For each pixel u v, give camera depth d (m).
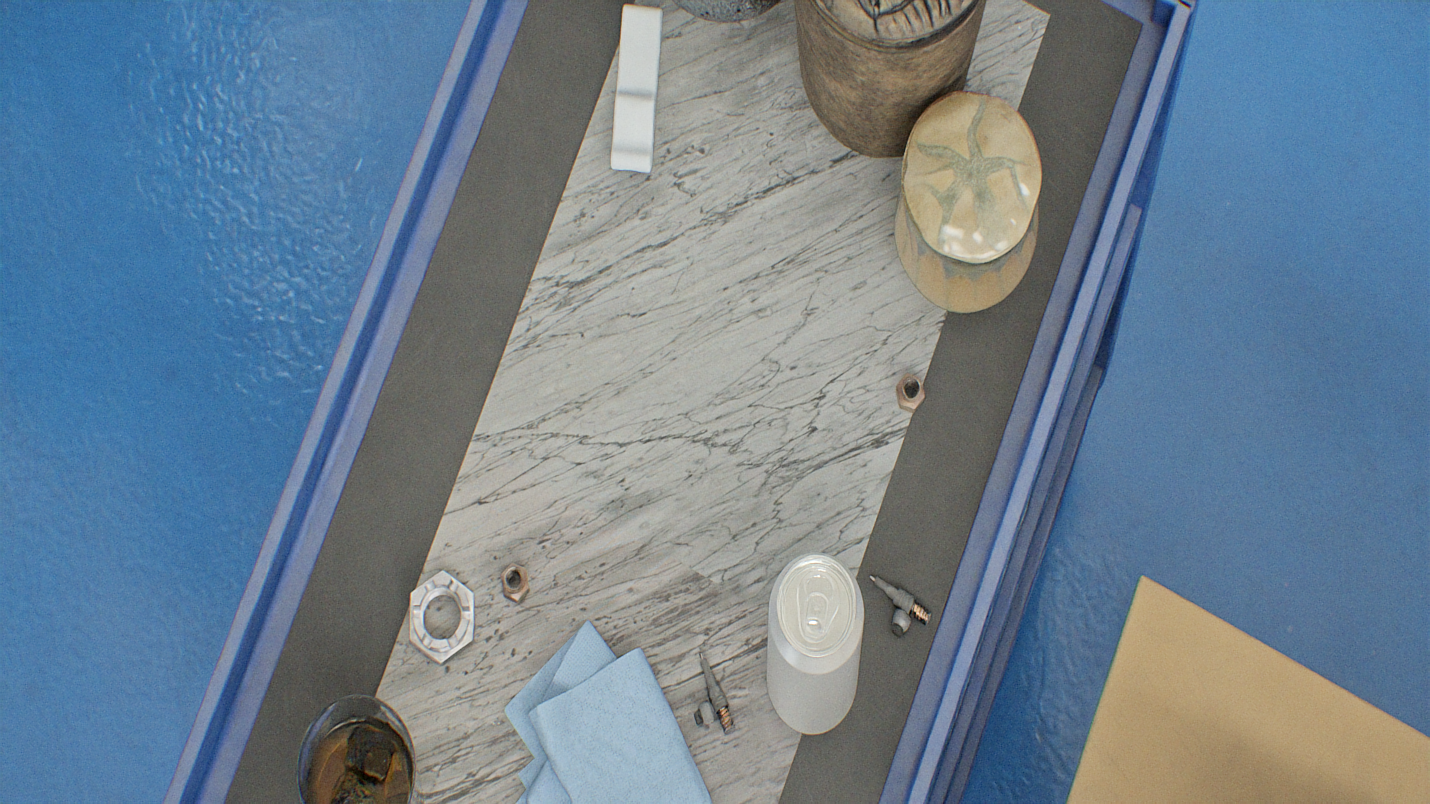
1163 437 3.535
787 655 2.481
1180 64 2.786
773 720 2.620
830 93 2.647
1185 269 3.574
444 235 2.704
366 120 3.604
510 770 2.611
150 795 3.451
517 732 2.616
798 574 2.486
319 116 3.605
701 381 2.677
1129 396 3.544
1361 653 3.488
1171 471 3.528
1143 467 3.528
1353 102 3.614
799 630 2.477
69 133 3.599
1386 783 2.538
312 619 2.638
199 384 3.542
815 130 2.722
